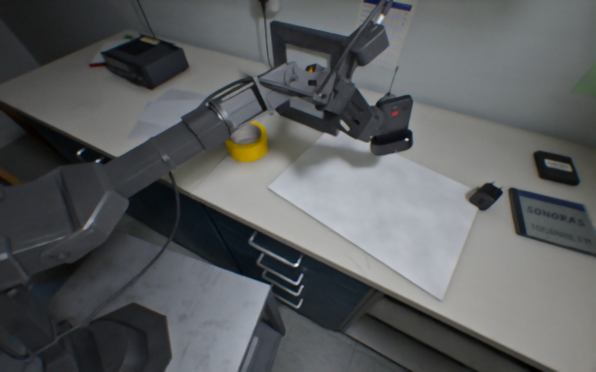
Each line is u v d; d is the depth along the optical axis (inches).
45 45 67.35
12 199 9.03
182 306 21.61
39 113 29.76
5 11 64.23
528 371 26.98
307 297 33.74
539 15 21.11
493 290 16.87
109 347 17.08
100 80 34.34
